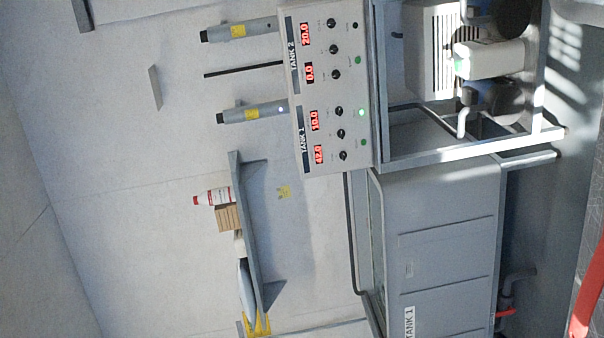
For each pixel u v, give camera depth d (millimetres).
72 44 2142
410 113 2472
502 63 1630
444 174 1729
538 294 2071
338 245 2758
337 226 2704
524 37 1611
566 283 1830
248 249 2351
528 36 1584
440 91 1956
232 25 2055
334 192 2612
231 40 2220
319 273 2825
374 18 1453
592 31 1465
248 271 2453
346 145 1655
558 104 1721
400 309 1935
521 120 1722
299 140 1628
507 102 1642
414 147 2005
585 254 461
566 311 1854
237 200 2234
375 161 1682
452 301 1951
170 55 2216
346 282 2876
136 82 2248
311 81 1547
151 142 2379
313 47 1504
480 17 1541
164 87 2274
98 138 2338
